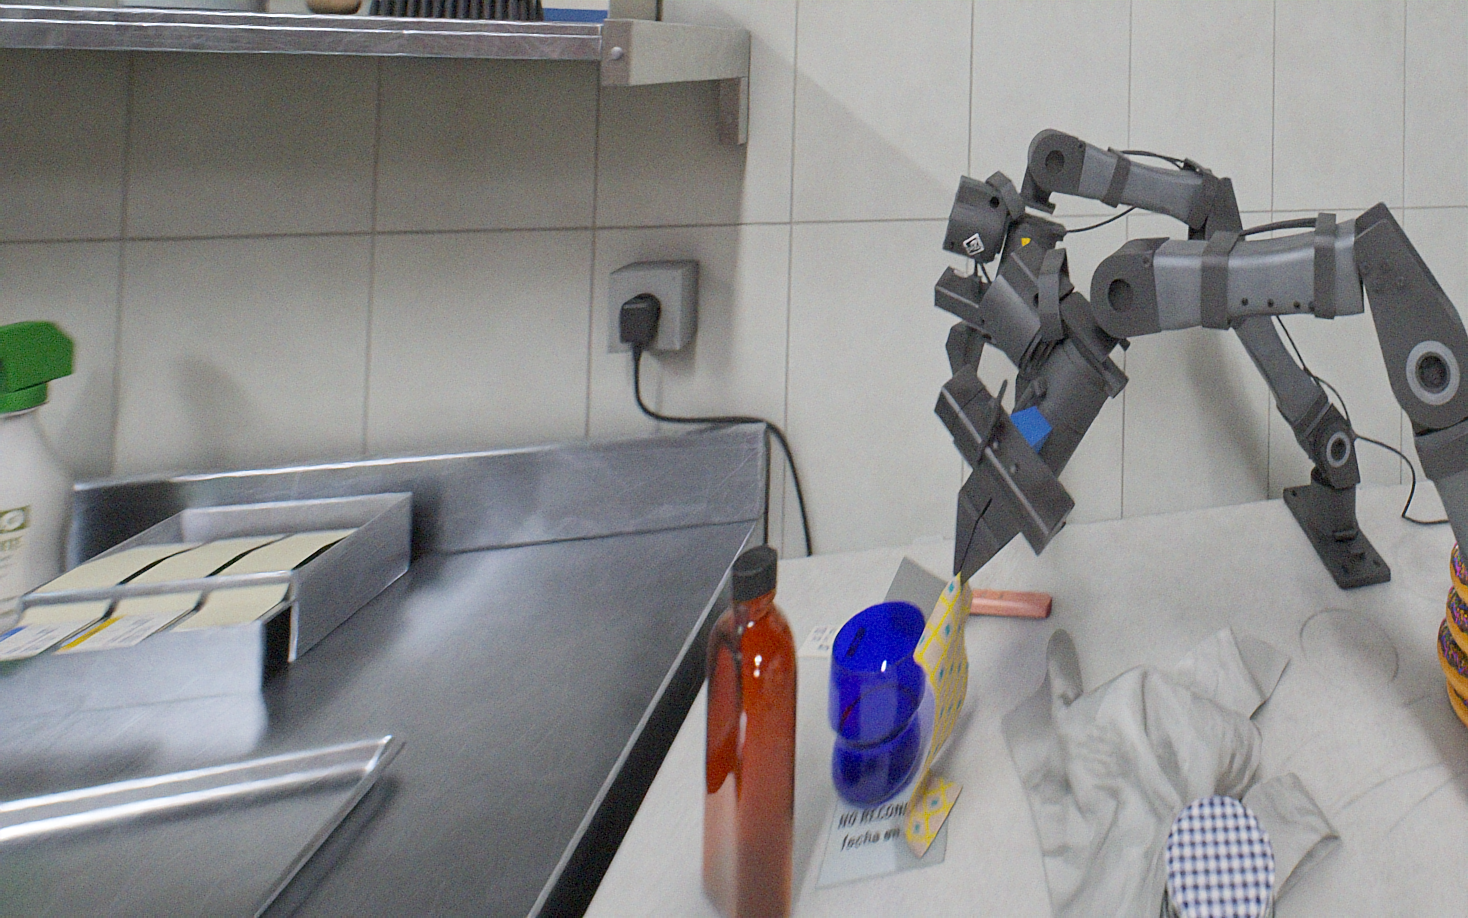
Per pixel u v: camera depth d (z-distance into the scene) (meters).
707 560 0.860
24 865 0.527
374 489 0.844
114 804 0.562
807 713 0.681
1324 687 0.724
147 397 0.827
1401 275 0.505
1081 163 0.829
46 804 0.553
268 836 0.550
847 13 1.007
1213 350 1.120
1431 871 0.561
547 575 0.829
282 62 0.861
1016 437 0.531
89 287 0.818
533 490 0.880
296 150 0.863
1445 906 0.538
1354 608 0.830
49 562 0.732
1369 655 0.765
